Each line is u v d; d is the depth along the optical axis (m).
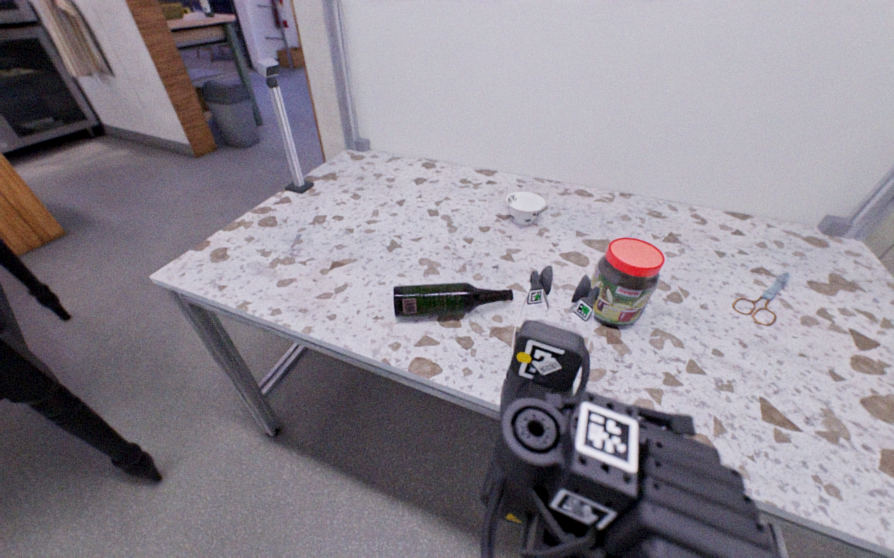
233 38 3.115
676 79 0.828
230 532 1.020
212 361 1.459
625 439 0.198
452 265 0.777
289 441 1.215
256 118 3.542
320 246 0.828
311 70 2.033
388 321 0.655
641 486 0.188
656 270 0.562
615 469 0.186
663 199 0.997
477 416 1.284
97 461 1.165
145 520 1.041
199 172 2.784
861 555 0.441
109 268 1.903
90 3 2.455
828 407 0.529
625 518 0.188
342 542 1.003
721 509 0.174
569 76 0.905
